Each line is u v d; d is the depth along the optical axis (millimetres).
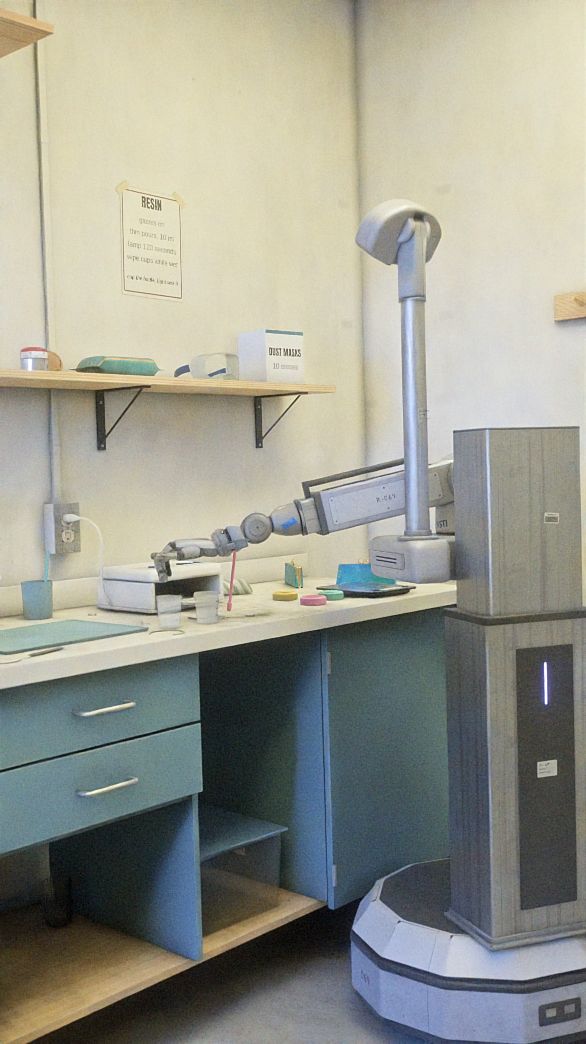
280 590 3097
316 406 3522
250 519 2504
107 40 2913
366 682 2778
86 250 2871
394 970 2405
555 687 2336
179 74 3094
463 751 2392
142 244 3002
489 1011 2315
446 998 2329
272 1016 2574
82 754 2151
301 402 3471
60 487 2805
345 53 3606
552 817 2344
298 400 3461
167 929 2462
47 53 2779
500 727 2298
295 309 3447
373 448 3682
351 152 3633
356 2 3630
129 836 2533
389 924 2478
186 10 3110
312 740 2711
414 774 2927
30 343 2752
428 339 3514
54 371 2540
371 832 2799
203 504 3177
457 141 3405
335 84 3572
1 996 2271
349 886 2739
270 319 3367
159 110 3043
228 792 2916
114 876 2577
